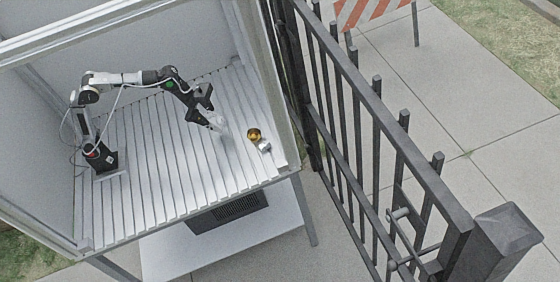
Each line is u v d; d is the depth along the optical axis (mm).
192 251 1803
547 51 2408
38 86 1499
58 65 1497
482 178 1964
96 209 1411
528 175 1925
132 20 779
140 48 1561
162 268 1780
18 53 751
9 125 1251
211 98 1654
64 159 1514
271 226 1802
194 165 1447
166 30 1543
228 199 1370
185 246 1826
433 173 705
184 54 1650
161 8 781
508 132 2096
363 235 1734
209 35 1624
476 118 2193
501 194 1895
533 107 2161
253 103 1585
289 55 1521
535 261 1680
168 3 778
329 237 1936
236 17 1551
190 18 1540
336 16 2314
